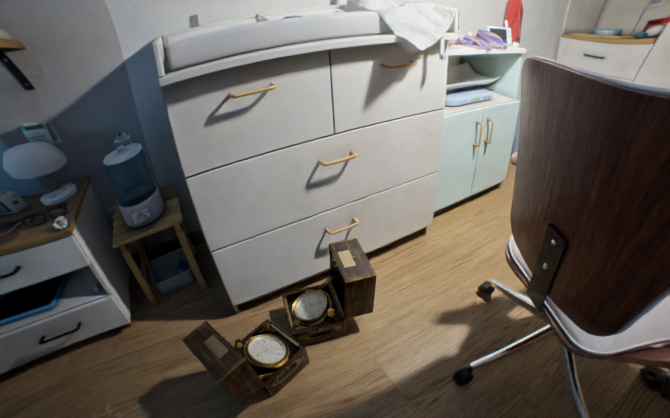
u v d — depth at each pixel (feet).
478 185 5.346
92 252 2.998
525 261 2.445
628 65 5.790
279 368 2.955
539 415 2.550
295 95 2.843
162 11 3.130
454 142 4.522
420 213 4.524
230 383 2.357
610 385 2.702
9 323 2.836
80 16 2.770
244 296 3.693
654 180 1.179
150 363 3.176
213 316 3.823
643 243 1.297
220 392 2.967
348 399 2.941
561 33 6.830
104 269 3.201
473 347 3.322
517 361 3.082
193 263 3.931
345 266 3.261
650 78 5.568
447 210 5.418
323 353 3.409
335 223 3.833
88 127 3.297
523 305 3.286
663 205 1.175
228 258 3.330
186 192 4.478
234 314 3.859
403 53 3.148
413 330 3.597
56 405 2.775
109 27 2.927
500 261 4.377
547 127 1.845
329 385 3.081
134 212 3.269
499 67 4.926
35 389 2.921
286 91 2.782
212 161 2.754
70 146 3.272
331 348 3.460
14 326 2.806
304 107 2.945
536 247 2.244
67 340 3.061
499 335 3.402
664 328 1.796
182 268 4.156
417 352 3.353
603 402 2.586
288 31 2.493
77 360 3.143
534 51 6.705
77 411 2.712
